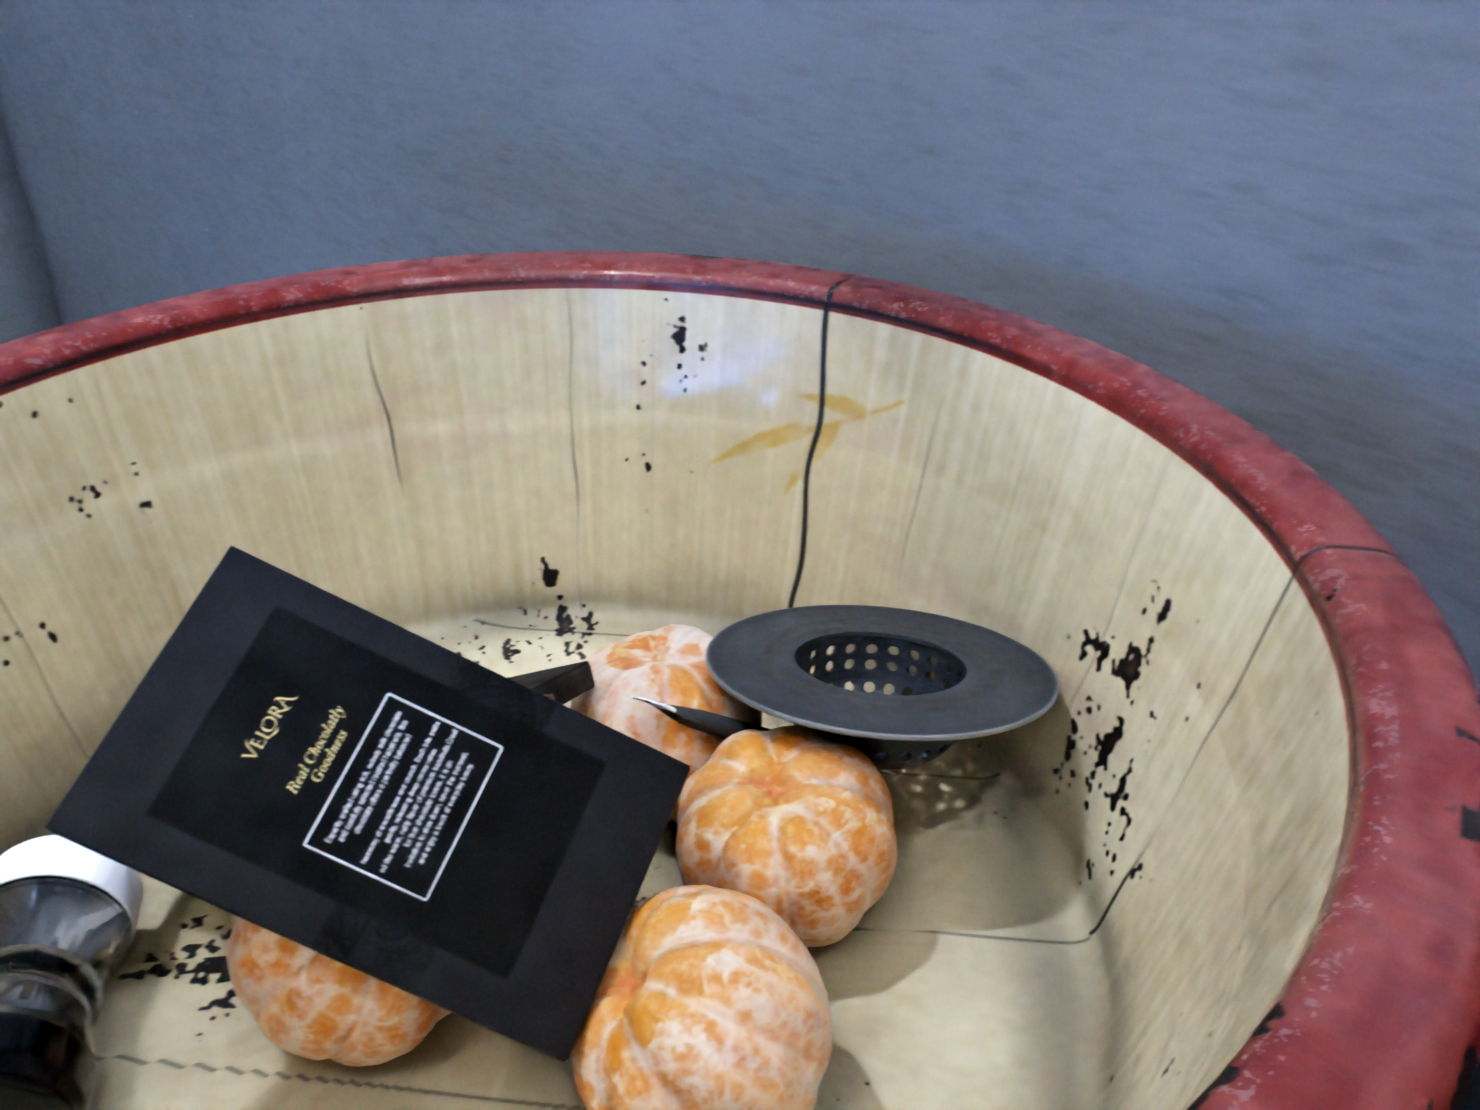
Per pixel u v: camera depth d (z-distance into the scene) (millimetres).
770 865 351
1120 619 392
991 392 437
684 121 640
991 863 413
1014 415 430
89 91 1252
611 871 322
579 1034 312
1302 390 455
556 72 701
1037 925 391
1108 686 396
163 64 1094
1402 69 394
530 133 740
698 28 609
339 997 314
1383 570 302
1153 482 380
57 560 425
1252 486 341
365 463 494
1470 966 203
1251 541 336
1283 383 459
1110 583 397
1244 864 295
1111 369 404
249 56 969
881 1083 344
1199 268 467
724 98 614
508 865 316
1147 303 488
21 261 1579
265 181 1029
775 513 503
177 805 299
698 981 297
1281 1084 183
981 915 394
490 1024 301
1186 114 449
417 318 486
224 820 301
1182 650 361
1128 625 388
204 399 456
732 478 505
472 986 303
